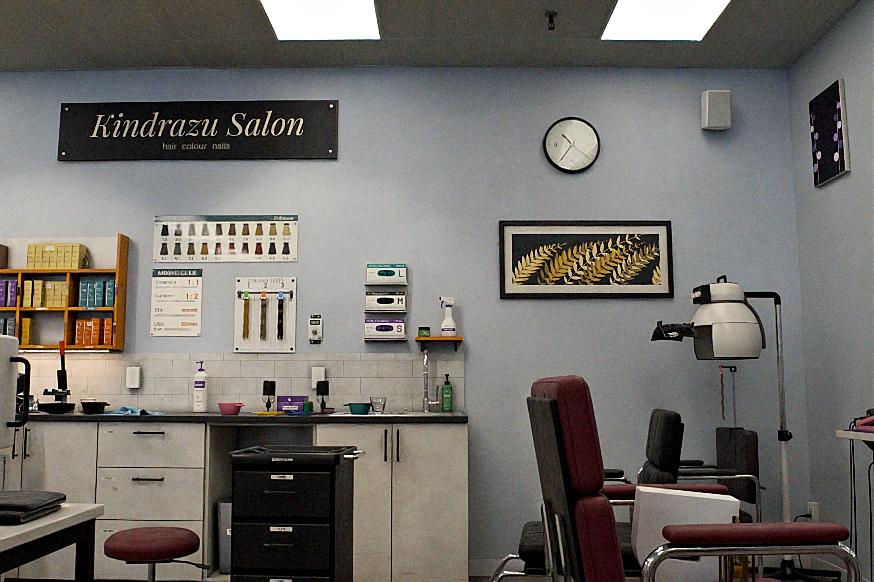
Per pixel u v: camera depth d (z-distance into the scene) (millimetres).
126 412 4130
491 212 4801
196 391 4540
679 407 4666
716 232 4787
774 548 1295
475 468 4626
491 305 4736
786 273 4758
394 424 4044
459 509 3995
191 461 4022
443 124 4864
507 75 4901
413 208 4804
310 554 2689
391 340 4709
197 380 4546
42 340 4704
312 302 4738
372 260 4767
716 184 4821
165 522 3987
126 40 4492
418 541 3977
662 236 4772
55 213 4801
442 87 4892
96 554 3968
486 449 4638
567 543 1479
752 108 4877
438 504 3998
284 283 4734
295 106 4846
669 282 4727
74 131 4829
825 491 4414
